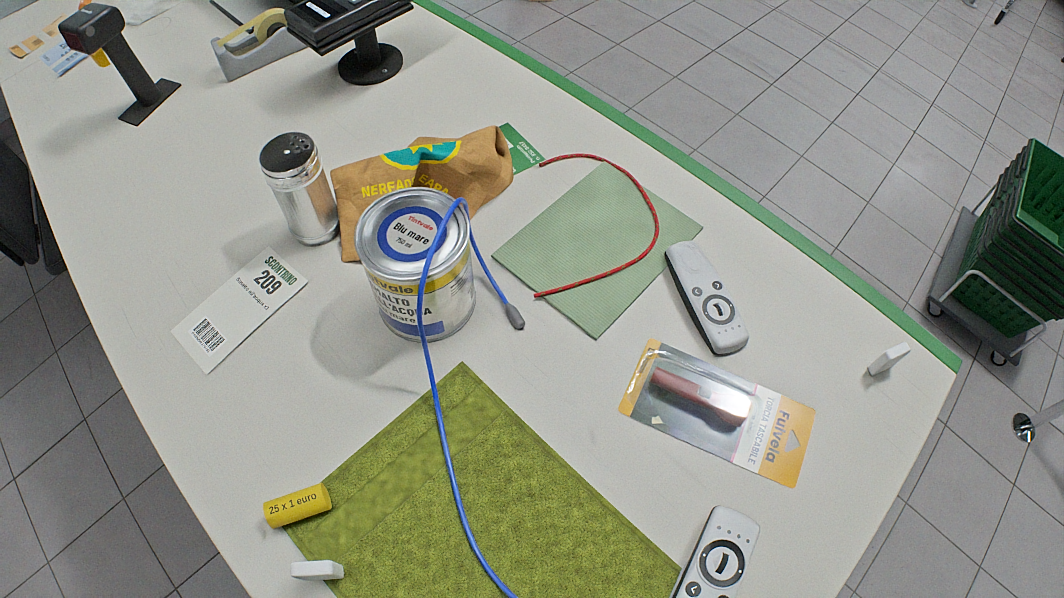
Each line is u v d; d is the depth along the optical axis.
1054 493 1.319
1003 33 2.729
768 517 0.493
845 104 2.204
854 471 0.514
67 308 1.616
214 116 0.776
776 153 2.018
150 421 0.529
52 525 1.246
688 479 0.514
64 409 1.430
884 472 0.512
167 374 0.559
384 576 0.460
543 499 0.500
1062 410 1.274
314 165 0.566
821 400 0.556
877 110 2.198
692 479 0.514
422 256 0.504
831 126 2.120
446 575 0.462
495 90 0.800
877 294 0.627
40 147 0.755
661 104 2.141
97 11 0.627
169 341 0.580
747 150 2.020
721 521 0.464
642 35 2.394
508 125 0.760
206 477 0.503
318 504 0.470
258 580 0.455
